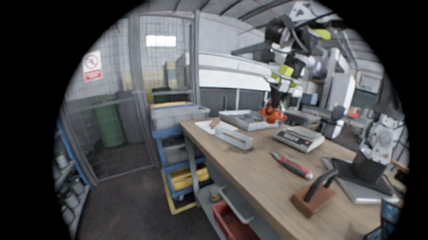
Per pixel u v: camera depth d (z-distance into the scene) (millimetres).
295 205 233
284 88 298
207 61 1909
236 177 309
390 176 324
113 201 1124
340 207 226
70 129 844
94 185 1238
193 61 1330
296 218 210
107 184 1327
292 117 1646
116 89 4205
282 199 251
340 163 345
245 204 336
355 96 7746
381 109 192
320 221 201
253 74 2278
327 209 224
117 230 862
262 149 456
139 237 862
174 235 934
